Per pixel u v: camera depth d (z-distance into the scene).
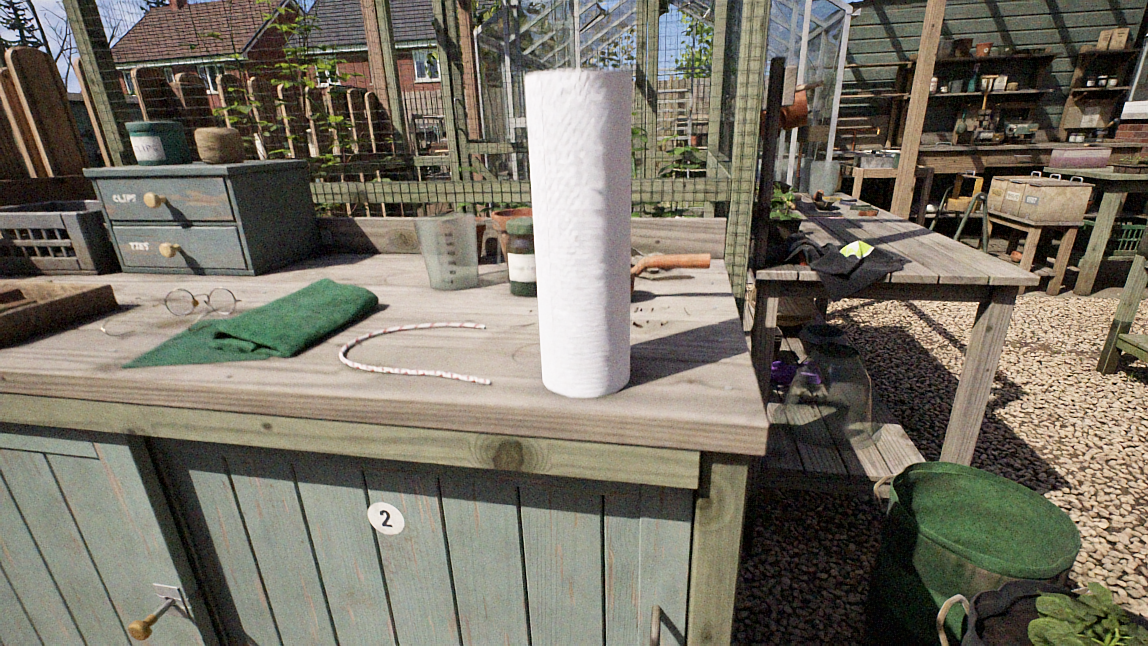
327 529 0.663
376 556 0.664
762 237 1.135
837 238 1.427
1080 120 4.844
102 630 0.795
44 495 0.705
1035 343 2.691
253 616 0.756
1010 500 1.109
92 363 0.604
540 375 0.541
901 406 2.153
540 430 0.486
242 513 0.688
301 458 0.624
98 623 0.790
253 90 1.743
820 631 1.208
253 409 0.544
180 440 0.652
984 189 5.276
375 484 0.621
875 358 2.583
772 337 1.208
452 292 0.834
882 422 1.512
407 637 0.707
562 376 0.491
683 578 0.577
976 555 0.921
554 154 0.421
